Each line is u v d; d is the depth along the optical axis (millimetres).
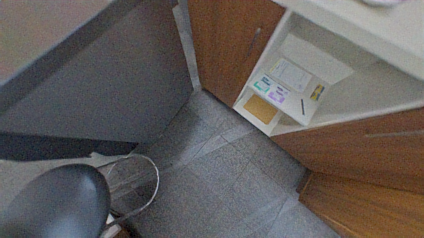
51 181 384
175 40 545
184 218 870
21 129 272
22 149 295
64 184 382
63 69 280
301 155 811
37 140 311
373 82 425
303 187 904
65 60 273
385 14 245
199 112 1116
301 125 638
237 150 1023
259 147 1034
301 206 910
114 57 362
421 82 296
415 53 217
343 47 523
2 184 907
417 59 221
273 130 949
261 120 987
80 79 318
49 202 366
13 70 227
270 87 654
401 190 483
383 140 372
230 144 1036
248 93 1076
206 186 937
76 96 330
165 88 675
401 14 246
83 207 365
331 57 577
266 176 967
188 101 1146
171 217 870
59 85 289
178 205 893
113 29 323
